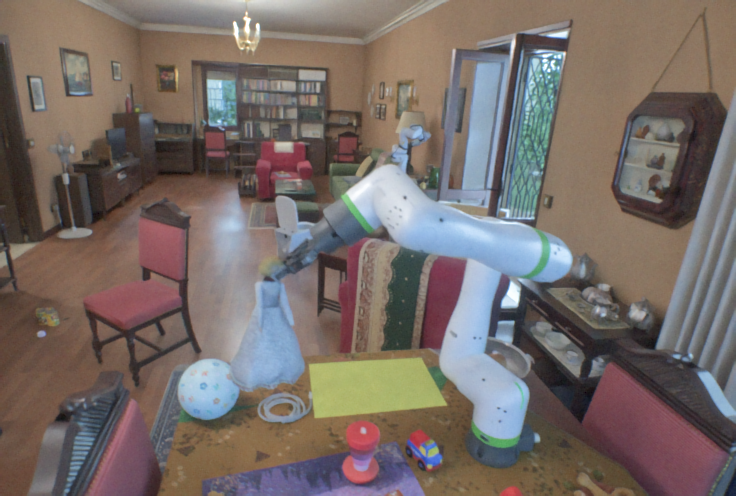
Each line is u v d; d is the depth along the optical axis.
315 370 1.565
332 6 6.023
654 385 1.307
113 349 2.937
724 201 1.719
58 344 2.947
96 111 6.401
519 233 0.953
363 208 0.899
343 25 7.602
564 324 2.257
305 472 1.130
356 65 9.427
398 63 6.828
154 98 8.880
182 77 8.851
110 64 6.946
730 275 1.707
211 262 4.540
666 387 1.282
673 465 1.180
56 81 5.192
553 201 3.046
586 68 2.684
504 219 3.304
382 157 6.754
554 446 1.265
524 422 1.359
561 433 1.318
